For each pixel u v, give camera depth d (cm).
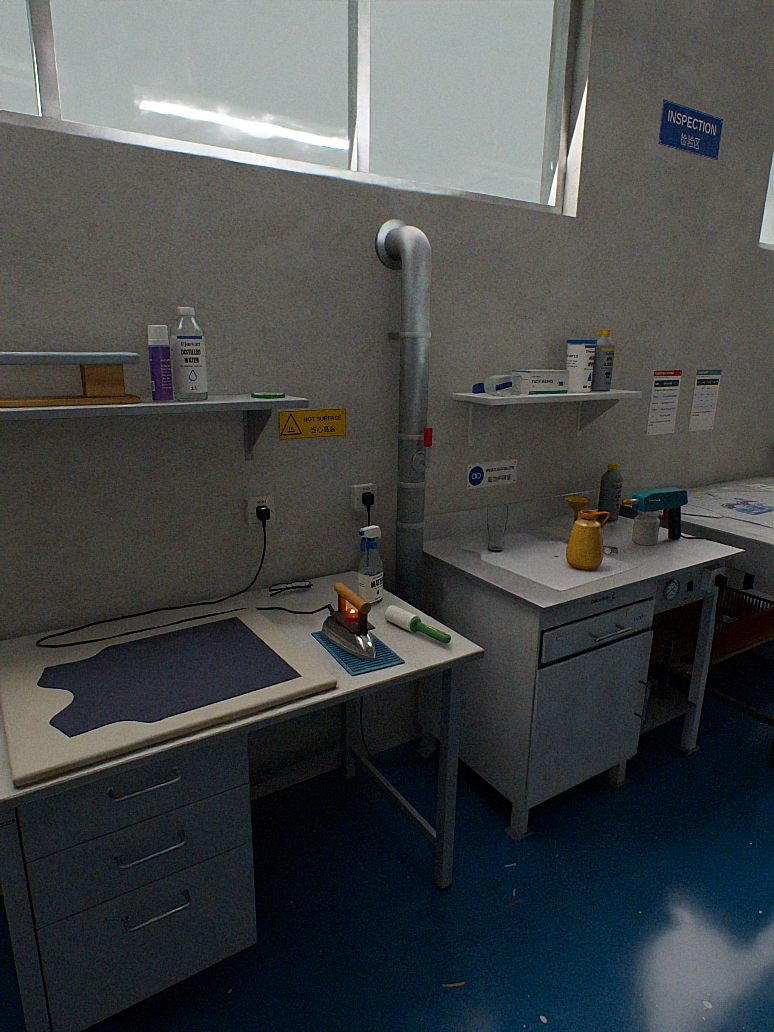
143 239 168.4
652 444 305.7
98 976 135.9
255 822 217.9
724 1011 158.6
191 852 141.2
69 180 156.6
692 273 292.4
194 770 136.9
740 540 247.9
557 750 207.7
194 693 141.8
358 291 205.0
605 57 236.8
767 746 263.9
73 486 173.0
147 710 135.1
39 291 158.6
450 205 215.9
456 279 224.0
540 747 202.4
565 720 206.3
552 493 275.9
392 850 206.9
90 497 176.0
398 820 219.9
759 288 323.5
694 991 163.3
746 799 232.8
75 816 125.1
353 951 172.5
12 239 153.2
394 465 228.1
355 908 185.6
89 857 128.6
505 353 243.7
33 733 126.8
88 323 166.0
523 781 205.5
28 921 124.9
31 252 155.9
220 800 142.2
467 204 219.4
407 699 257.9
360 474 221.3
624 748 229.6
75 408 149.1
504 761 212.3
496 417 230.2
